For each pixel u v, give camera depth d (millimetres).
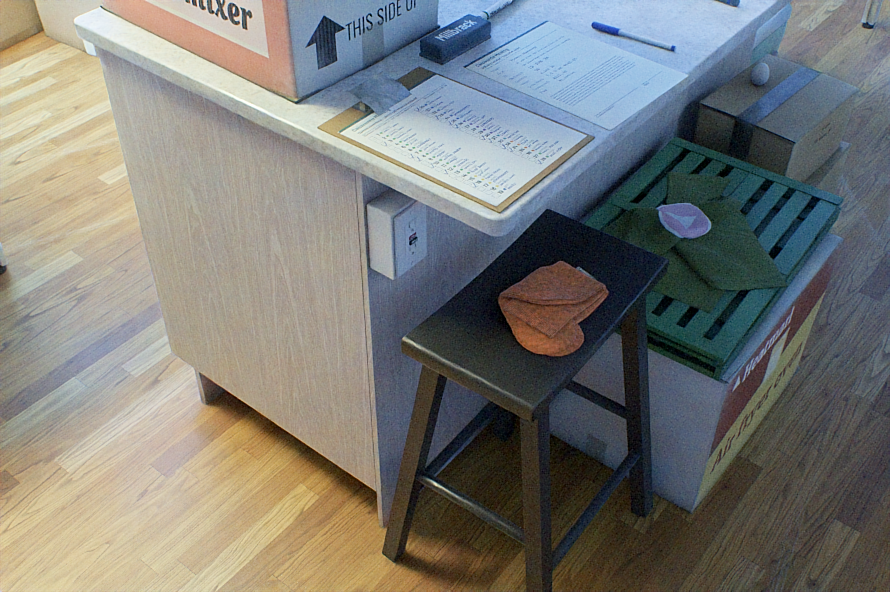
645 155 2285
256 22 1441
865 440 2183
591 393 1904
